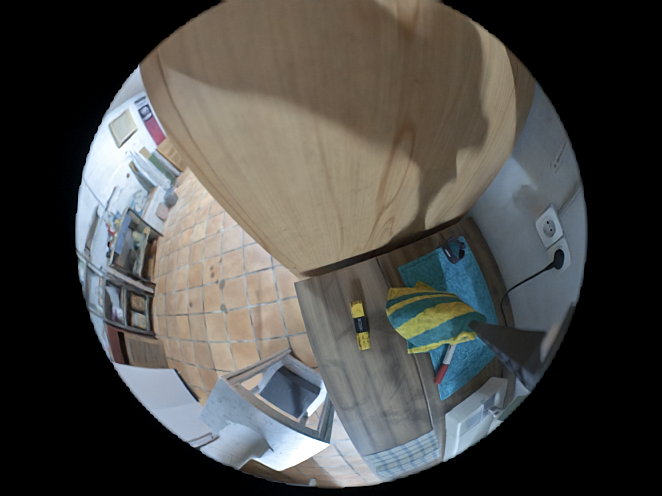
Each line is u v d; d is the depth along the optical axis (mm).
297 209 163
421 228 341
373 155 129
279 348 840
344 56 51
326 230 218
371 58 53
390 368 216
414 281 295
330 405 381
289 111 78
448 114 95
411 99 83
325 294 303
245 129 77
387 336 251
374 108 88
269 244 208
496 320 204
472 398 98
